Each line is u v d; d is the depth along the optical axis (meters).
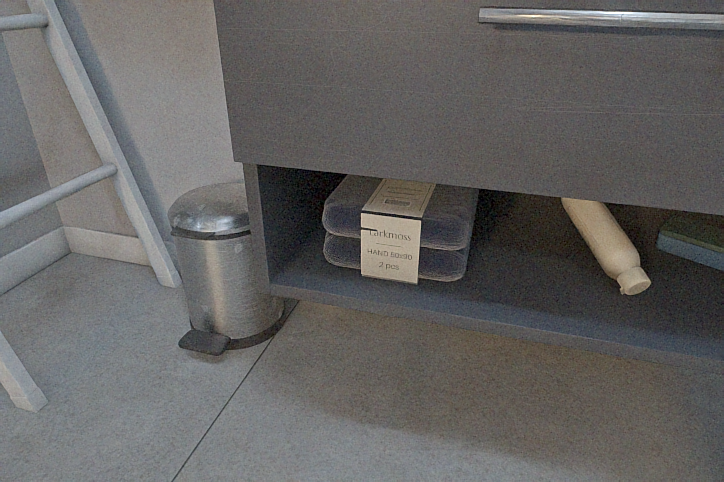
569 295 0.589
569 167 0.425
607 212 0.611
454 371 0.923
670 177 0.405
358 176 0.678
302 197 0.676
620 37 0.370
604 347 0.519
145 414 0.830
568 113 0.405
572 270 0.638
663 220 0.770
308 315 1.074
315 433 0.797
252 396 0.867
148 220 1.103
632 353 0.513
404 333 1.021
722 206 0.404
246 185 0.553
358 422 0.817
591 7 0.366
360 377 0.909
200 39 0.937
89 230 1.252
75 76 0.968
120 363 0.938
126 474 0.730
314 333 1.020
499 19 0.349
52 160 1.188
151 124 1.058
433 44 0.410
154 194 1.147
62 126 1.131
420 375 0.914
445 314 0.557
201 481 0.720
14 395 0.826
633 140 0.400
